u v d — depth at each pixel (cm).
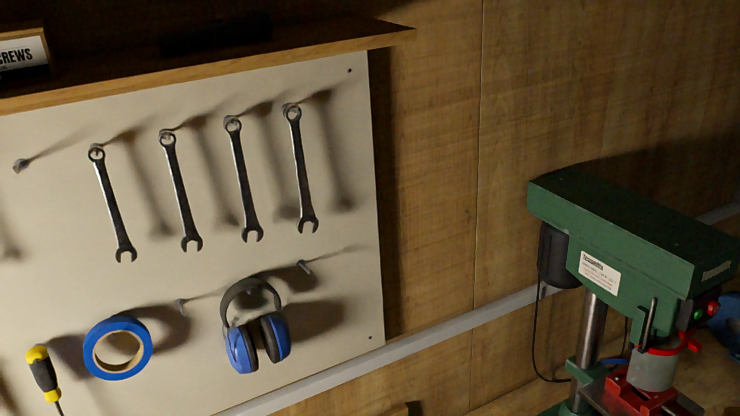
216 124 91.4
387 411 144.0
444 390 152.8
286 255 107.8
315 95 97.5
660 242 105.5
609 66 133.0
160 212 92.8
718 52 150.8
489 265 141.0
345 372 128.6
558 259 134.2
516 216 138.4
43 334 91.6
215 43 78.6
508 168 130.6
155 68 69.6
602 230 116.0
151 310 99.1
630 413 125.5
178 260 97.7
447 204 126.1
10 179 80.3
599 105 136.7
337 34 81.9
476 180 127.4
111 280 93.5
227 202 97.8
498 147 126.5
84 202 86.5
